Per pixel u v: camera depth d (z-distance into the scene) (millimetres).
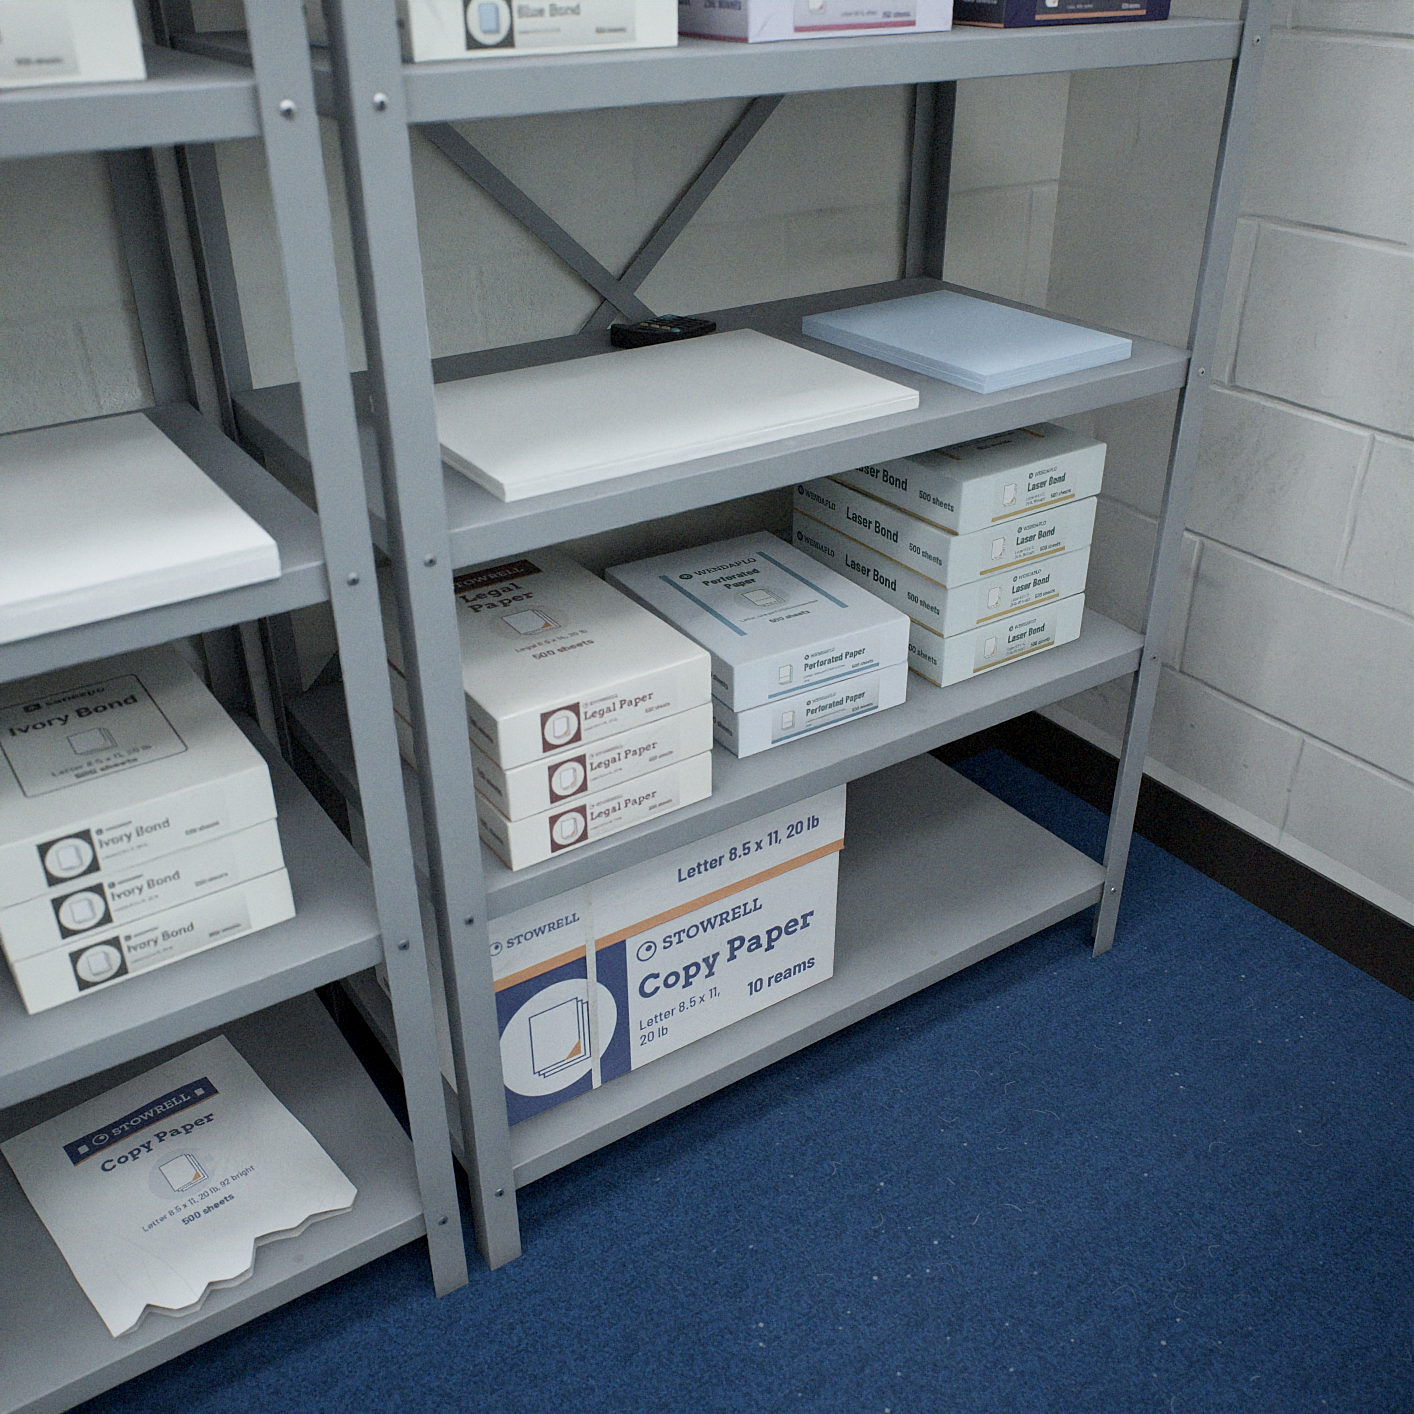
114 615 950
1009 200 1869
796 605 1497
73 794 1088
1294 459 1721
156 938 1133
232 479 1167
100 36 851
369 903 1222
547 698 1220
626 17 1038
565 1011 1422
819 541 1673
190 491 1072
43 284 1262
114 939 1112
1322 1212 1498
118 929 1112
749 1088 1660
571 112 1477
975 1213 1499
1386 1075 1674
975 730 1532
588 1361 1347
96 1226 1326
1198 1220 1490
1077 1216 1495
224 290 1338
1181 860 2055
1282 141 1618
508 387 1338
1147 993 1803
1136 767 1733
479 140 1434
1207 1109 1628
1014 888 1800
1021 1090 1656
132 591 942
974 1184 1534
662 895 1427
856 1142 1587
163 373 1338
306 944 1173
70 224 1255
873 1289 1417
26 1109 1469
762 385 1342
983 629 1554
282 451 1268
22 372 1282
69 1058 1068
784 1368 1340
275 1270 1295
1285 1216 1494
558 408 1281
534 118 1457
